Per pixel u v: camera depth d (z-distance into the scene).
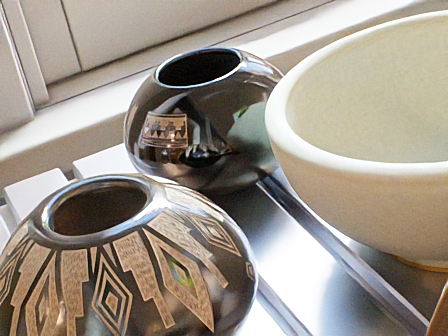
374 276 0.566
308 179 0.518
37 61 0.883
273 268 0.588
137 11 0.932
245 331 0.546
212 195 0.648
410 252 0.517
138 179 0.521
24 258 0.493
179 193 0.514
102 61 0.936
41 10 0.900
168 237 0.486
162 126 0.632
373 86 0.628
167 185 0.519
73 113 0.869
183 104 0.630
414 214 0.490
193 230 0.494
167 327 0.471
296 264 0.587
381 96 0.629
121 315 0.469
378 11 0.916
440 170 0.478
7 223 0.719
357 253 0.584
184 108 0.629
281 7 0.970
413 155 0.616
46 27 0.907
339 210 0.515
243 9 0.969
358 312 0.540
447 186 0.477
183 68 0.694
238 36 0.935
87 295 0.472
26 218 0.515
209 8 0.957
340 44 0.615
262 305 0.564
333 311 0.545
